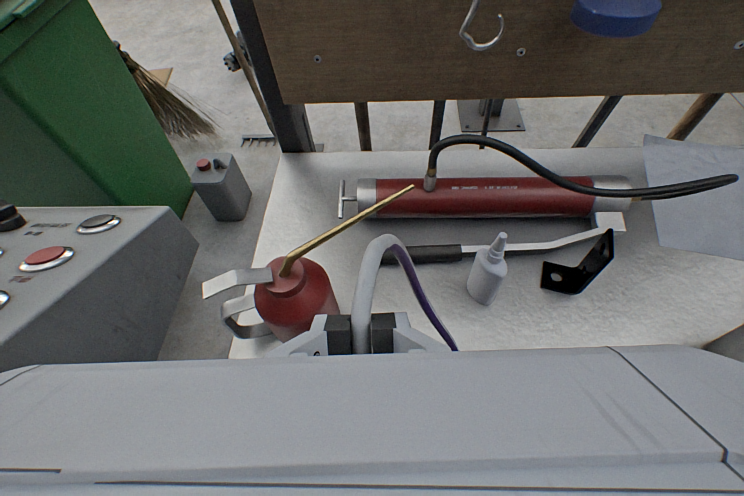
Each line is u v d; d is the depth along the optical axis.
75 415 0.079
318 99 0.499
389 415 0.076
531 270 0.464
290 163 0.599
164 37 2.625
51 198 1.239
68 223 0.414
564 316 0.427
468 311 0.437
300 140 0.601
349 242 0.504
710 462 0.065
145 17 2.826
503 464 0.065
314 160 0.600
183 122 1.876
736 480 0.061
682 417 0.073
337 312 0.416
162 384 0.088
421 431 0.071
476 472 0.065
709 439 0.067
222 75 2.298
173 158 1.553
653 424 0.071
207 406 0.080
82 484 0.065
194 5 2.901
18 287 0.311
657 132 1.793
